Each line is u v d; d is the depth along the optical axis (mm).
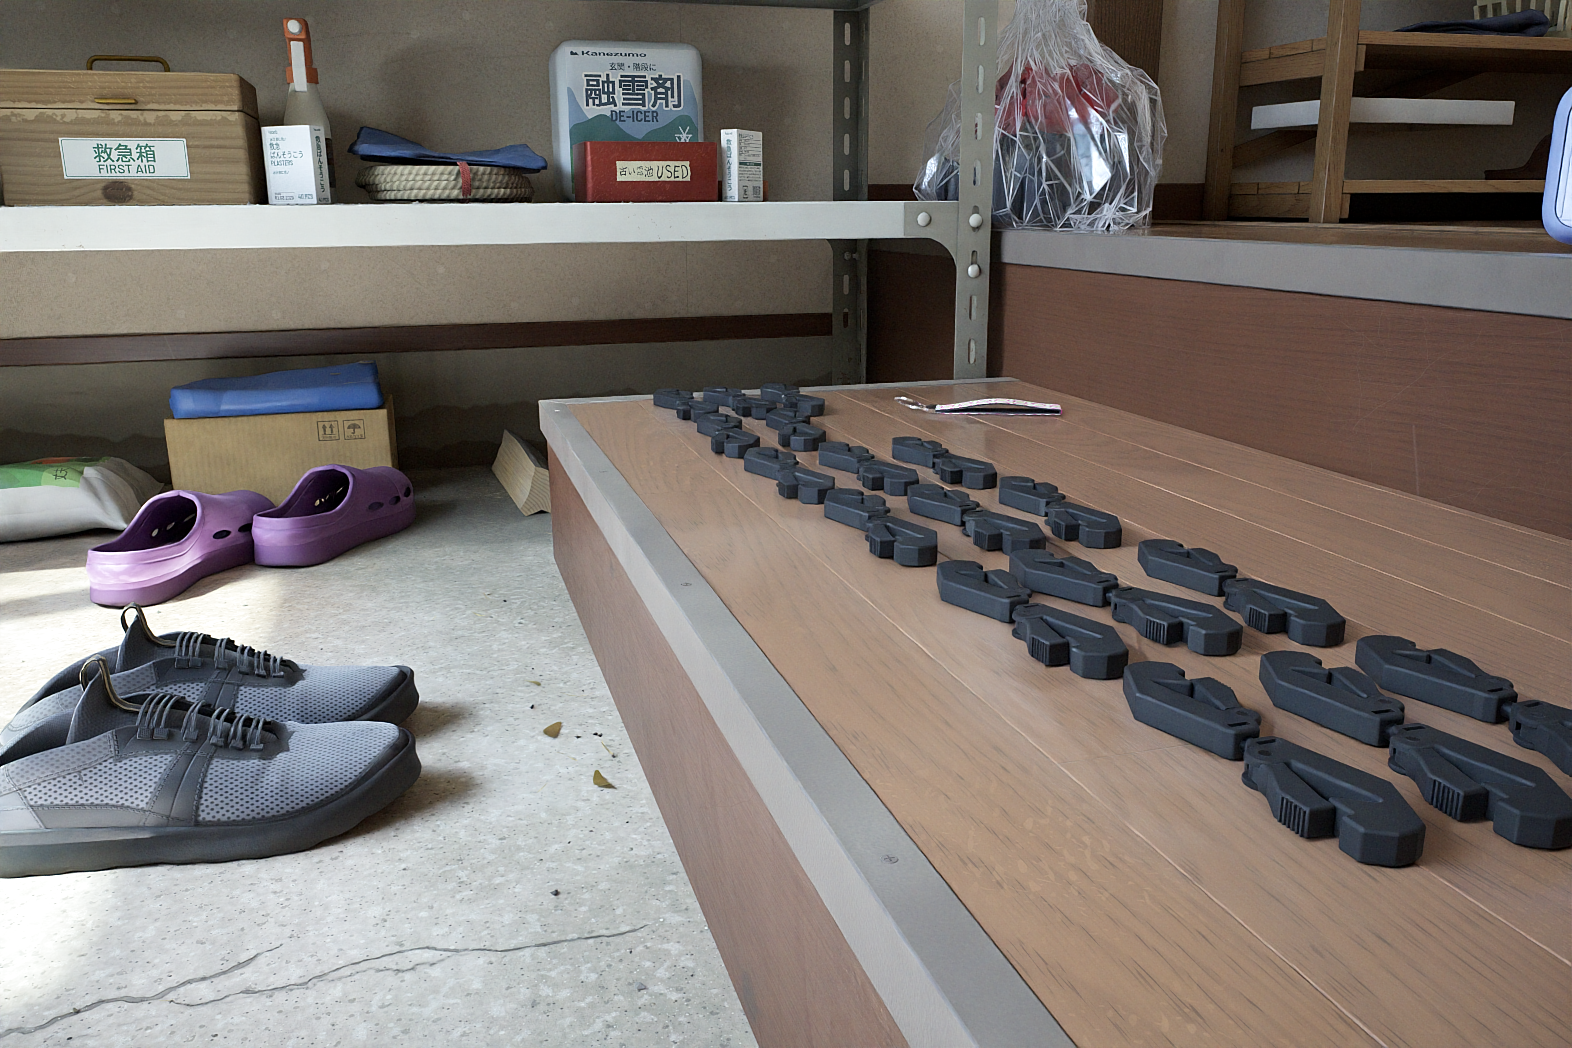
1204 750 470
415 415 1774
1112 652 536
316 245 1235
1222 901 369
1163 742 478
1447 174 2180
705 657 581
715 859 627
